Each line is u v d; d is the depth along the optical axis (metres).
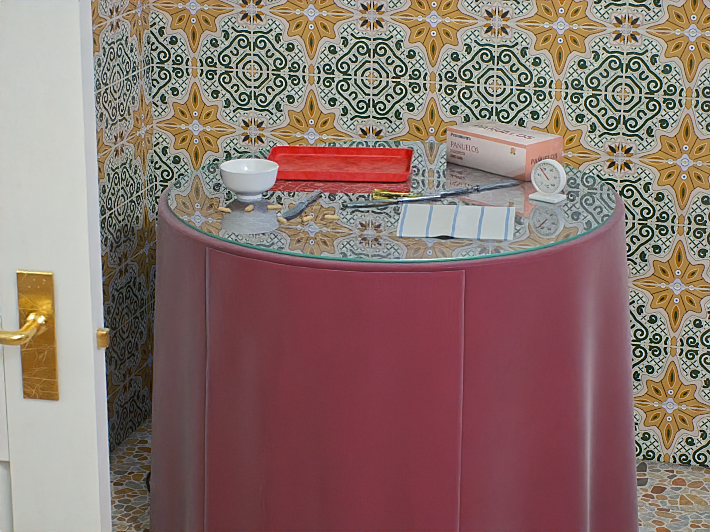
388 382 3.208
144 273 4.307
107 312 4.111
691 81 3.898
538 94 4.000
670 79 3.910
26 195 1.957
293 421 3.268
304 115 4.166
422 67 4.055
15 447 2.051
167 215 3.454
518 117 4.028
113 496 3.982
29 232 1.969
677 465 4.154
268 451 3.306
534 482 3.348
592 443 3.460
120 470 4.115
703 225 3.983
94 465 2.039
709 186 3.954
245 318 3.257
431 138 4.098
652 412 4.142
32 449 2.048
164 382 3.520
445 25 4.013
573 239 3.310
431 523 3.271
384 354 3.189
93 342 1.996
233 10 4.140
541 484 3.353
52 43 1.899
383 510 3.283
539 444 3.330
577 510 3.386
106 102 4.002
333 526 3.300
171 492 3.561
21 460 2.055
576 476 3.370
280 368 3.241
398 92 4.088
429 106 4.077
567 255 3.270
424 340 3.180
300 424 3.265
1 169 1.953
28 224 1.966
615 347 3.454
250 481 3.351
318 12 4.085
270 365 3.249
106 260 4.079
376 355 3.188
